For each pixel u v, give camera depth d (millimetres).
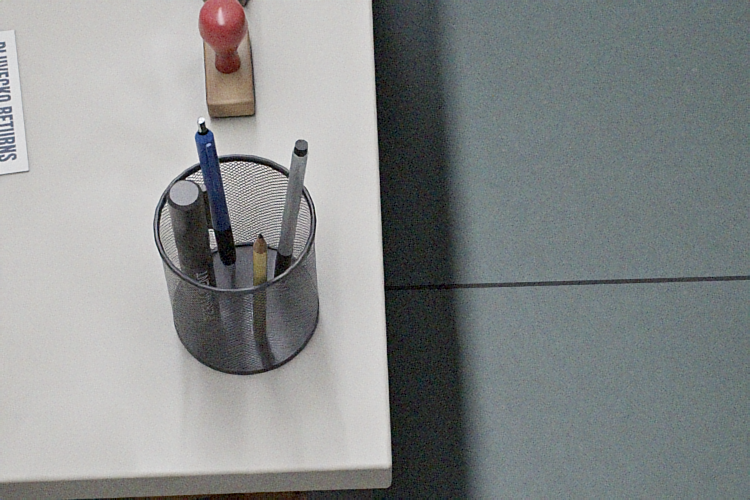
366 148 1066
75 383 988
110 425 975
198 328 955
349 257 1028
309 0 1121
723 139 2145
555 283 2046
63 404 982
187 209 878
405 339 2009
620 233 2079
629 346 2006
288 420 977
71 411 979
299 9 1117
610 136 2147
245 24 1033
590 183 2114
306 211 1044
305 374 991
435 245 2071
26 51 1100
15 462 964
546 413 1964
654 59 2204
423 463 1934
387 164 2127
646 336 2012
